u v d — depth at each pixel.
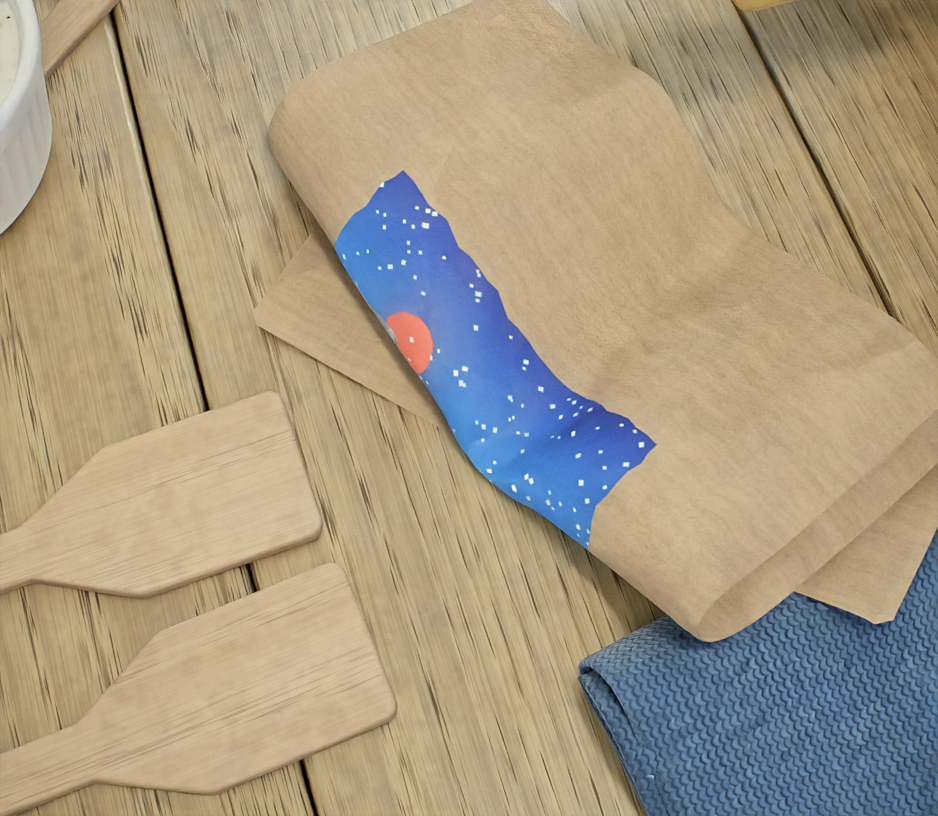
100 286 0.398
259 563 0.364
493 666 0.353
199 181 0.413
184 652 0.349
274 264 0.401
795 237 0.406
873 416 0.348
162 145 0.418
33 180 0.402
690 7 0.441
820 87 0.429
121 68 0.432
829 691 0.341
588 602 0.360
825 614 0.345
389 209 0.377
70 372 0.386
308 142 0.387
